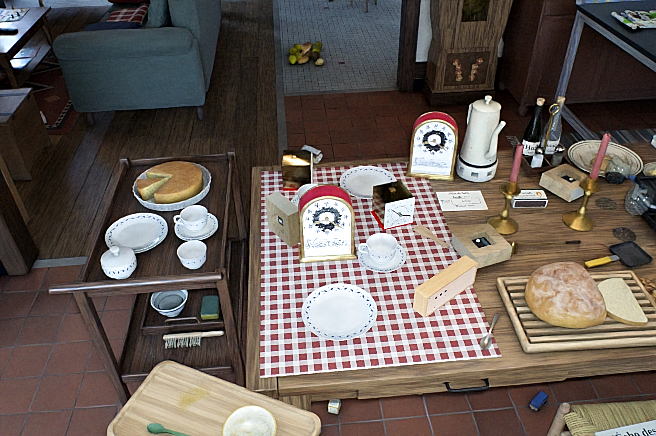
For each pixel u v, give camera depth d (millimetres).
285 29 5265
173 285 1616
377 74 4422
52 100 4134
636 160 1966
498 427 1997
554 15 3410
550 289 1349
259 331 1403
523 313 1424
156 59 3542
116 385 1866
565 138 3581
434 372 1297
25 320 2434
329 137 3648
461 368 1305
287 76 4419
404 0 3799
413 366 1311
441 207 1797
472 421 2017
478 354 1335
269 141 3620
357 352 1345
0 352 2297
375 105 3999
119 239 1778
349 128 3739
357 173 1938
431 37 3933
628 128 3681
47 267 2701
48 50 4604
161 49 3476
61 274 2661
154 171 2010
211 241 1790
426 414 2042
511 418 2024
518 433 1977
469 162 1875
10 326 2408
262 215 1778
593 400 2077
